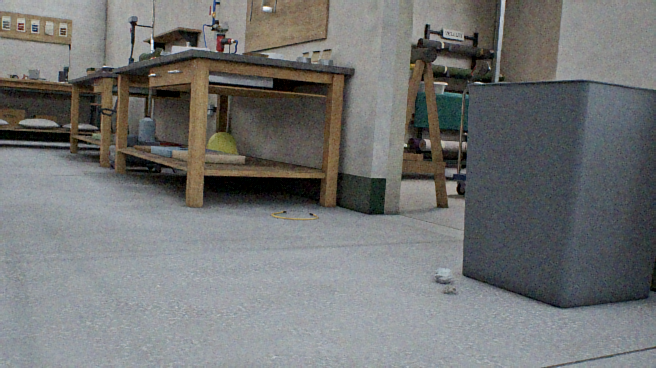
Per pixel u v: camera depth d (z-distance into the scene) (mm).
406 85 3531
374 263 2203
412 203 4217
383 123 3485
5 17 9452
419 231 3006
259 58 3363
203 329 1383
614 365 1320
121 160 4921
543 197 1798
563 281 1747
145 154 4292
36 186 3776
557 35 8868
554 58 8910
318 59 4024
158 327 1375
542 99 1794
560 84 1738
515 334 1493
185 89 3892
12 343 1219
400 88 3514
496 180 1957
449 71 8994
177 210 3170
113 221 2713
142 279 1774
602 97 1707
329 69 3571
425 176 7116
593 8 2257
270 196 4075
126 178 4628
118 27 9374
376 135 3472
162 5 7265
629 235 1848
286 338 1361
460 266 2248
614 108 1737
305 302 1653
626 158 1792
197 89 3262
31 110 9797
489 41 9907
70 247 2130
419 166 3923
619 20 2165
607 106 1722
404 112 3544
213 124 5704
